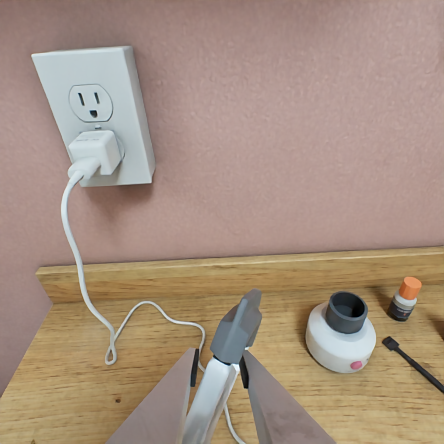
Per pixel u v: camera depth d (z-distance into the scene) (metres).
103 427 0.284
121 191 0.327
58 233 0.360
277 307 0.386
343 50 0.249
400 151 0.304
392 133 0.292
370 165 0.312
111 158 0.236
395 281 0.395
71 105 0.236
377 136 0.294
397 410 0.282
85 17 0.234
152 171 0.289
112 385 0.316
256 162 0.309
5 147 0.295
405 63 0.256
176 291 0.401
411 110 0.279
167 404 0.089
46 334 0.372
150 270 0.377
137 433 0.073
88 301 0.224
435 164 0.313
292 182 0.323
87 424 0.287
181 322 0.371
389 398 0.290
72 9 0.230
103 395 0.308
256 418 0.097
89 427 0.285
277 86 0.265
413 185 0.327
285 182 0.323
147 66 0.254
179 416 0.082
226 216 0.349
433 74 0.261
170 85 0.264
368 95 0.271
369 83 0.265
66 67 0.221
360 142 0.297
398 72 0.260
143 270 0.377
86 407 0.300
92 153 0.224
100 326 0.377
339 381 0.306
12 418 0.295
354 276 0.389
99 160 0.226
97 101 0.237
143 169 0.271
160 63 0.253
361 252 0.376
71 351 0.351
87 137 0.231
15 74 0.257
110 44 0.245
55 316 0.394
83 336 0.367
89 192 0.327
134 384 0.316
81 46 0.245
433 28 0.241
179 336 0.359
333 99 0.273
